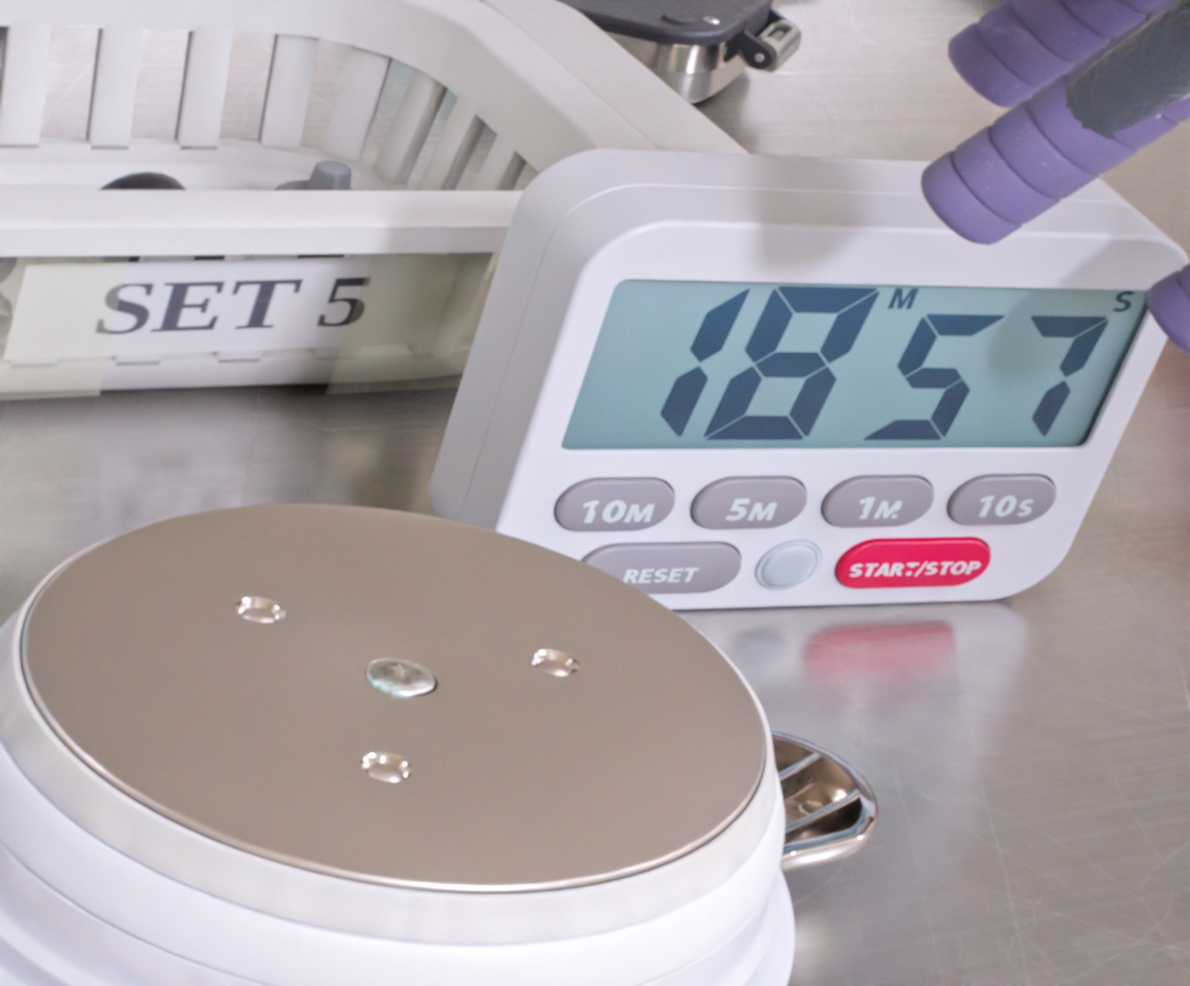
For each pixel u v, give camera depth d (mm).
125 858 280
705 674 320
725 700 316
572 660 317
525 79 527
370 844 281
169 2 540
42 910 286
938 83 697
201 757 287
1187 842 434
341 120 562
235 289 471
